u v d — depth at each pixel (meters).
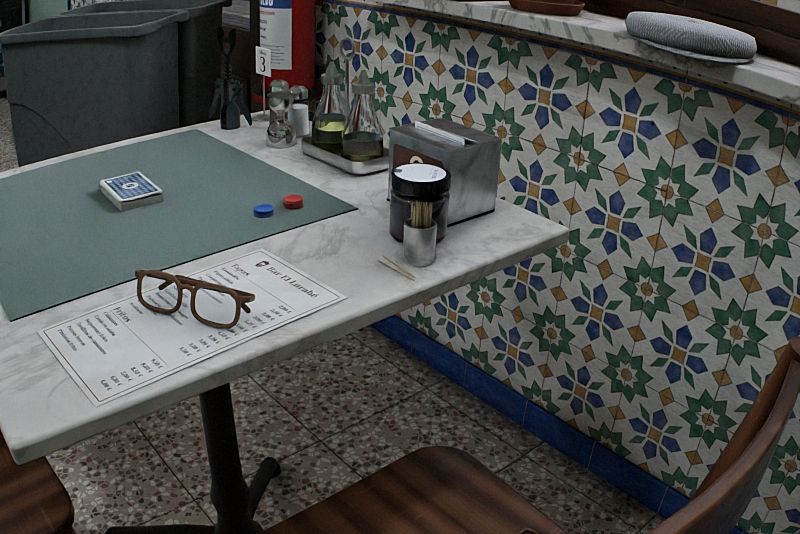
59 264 0.761
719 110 1.096
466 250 0.839
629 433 1.447
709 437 1.289
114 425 0.557
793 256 1.063
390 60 1.681
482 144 0.876
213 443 1.094
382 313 0.729
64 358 0.605
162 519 1.361
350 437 1.633
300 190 0.978
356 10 1.720
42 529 0.761
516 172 1.488
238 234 0.847
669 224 1.240
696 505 0.370
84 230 0.842
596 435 1.522
